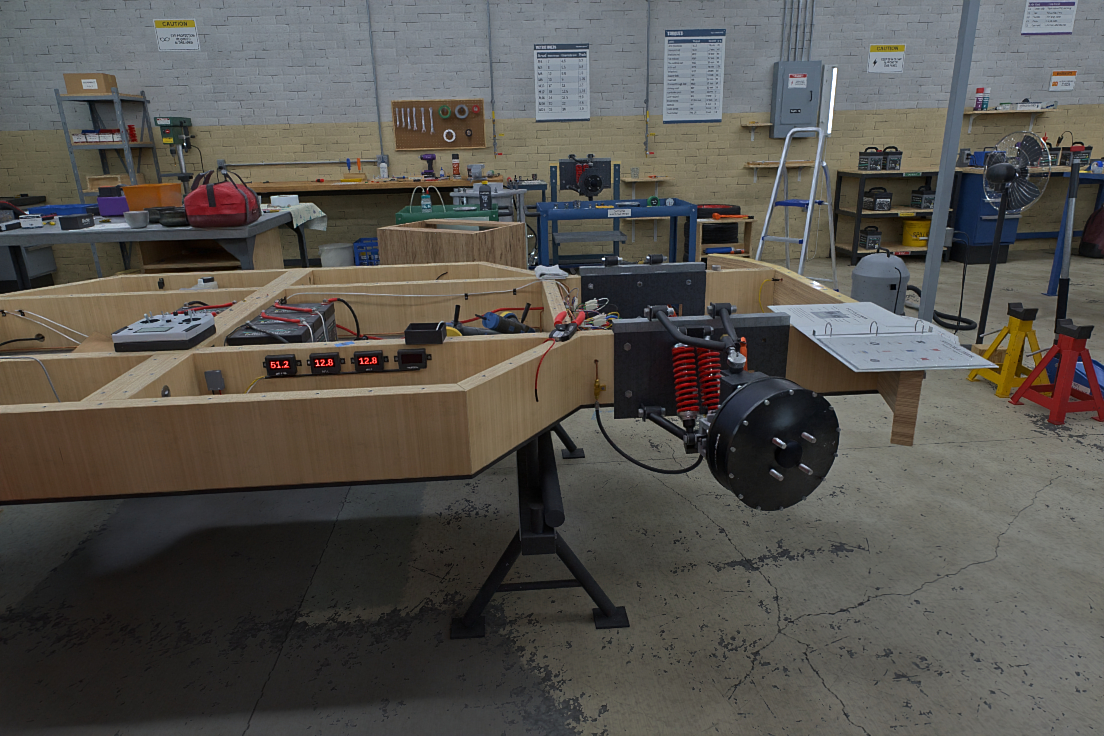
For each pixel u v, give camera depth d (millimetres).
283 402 1360
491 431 1474
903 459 2732
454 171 6472
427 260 3399
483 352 1732
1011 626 1807
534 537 1642
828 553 2139
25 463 1360
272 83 6209
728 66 6445
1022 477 2568
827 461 1483
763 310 2548
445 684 1664
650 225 6855
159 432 1360
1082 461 2678
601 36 6286
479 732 1527
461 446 1417
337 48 6159
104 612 1955
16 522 2440
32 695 1664
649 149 6627
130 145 5878
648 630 1827
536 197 6690
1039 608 1871
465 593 1995
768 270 2502
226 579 2089
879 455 2770
